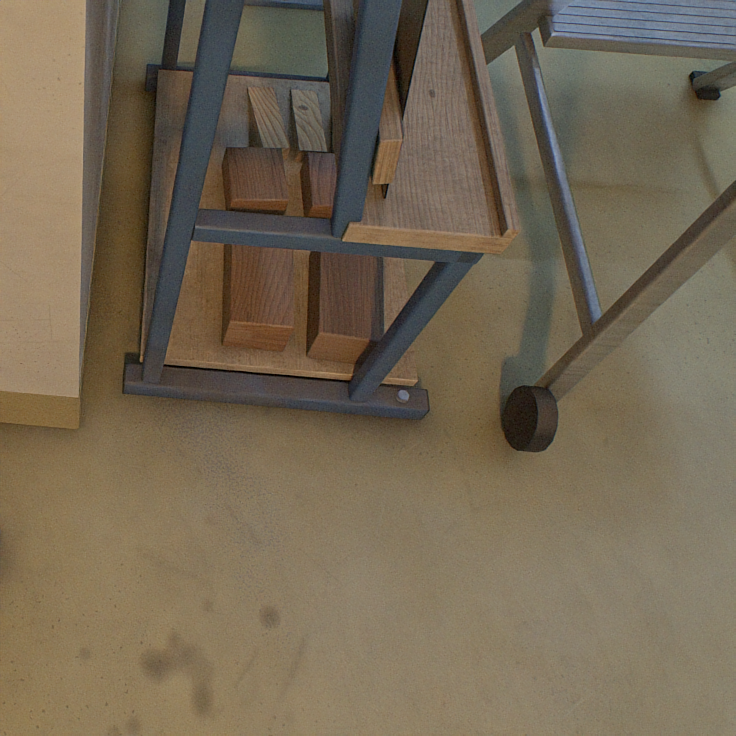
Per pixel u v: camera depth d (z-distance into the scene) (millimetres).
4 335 989
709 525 1171
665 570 1139
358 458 1212
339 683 1061
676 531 1166
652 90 1589
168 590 1115
